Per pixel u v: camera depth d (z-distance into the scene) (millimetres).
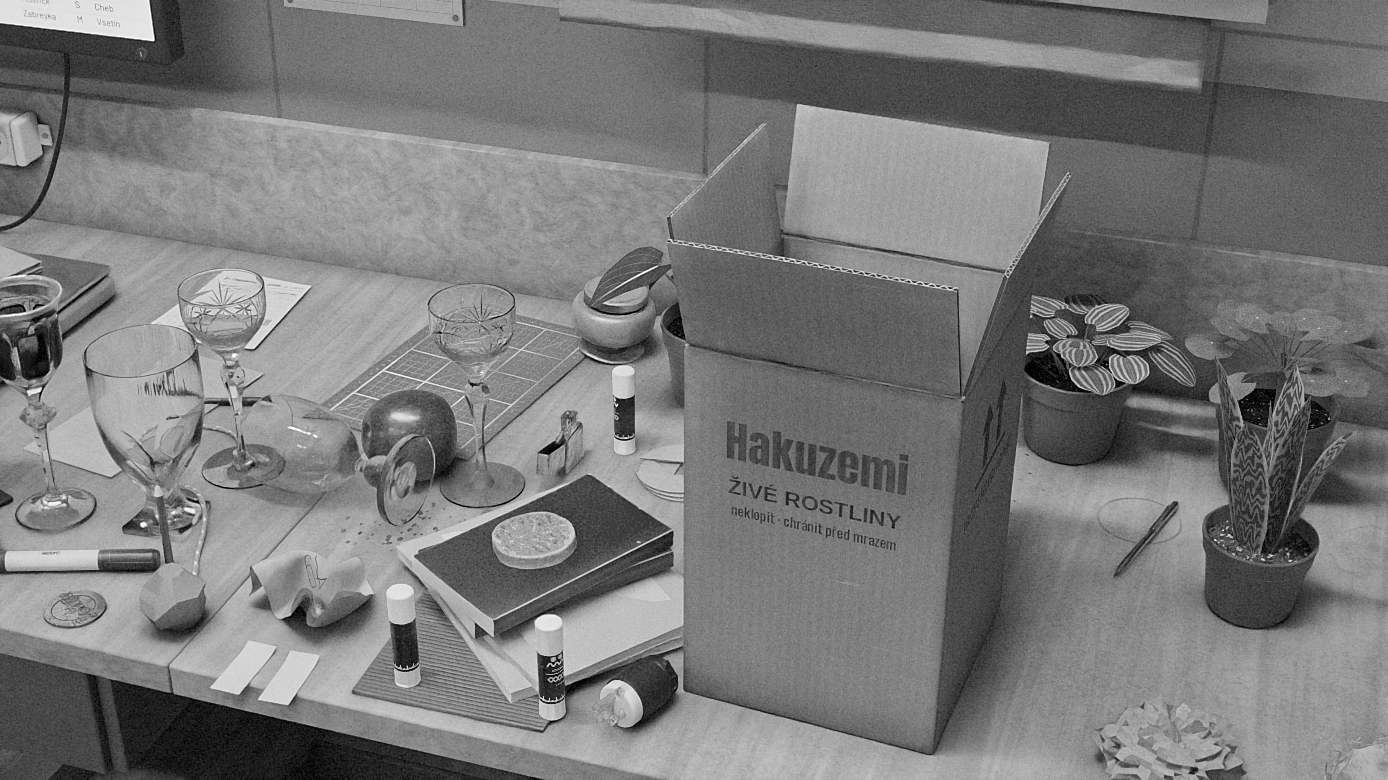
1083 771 1385
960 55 1583
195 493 1683
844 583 1357
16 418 1819
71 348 1942
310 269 2103
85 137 2140
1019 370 1424
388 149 2020
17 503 1690
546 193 1985
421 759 2450
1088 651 1510
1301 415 1454
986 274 1420
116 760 1627
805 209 1458
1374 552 1631
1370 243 1801
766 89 1923
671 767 1388
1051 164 1865
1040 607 1561
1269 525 1509
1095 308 1752
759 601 1394
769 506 1350
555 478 1730
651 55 1945
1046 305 1768
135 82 2164
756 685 1432
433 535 1609
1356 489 1718
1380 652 1509
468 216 2028
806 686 1414
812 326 1250
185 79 2140
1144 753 1342
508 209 2009
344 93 2082
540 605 1480
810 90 1908
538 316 2007
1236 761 1339
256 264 2113
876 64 1873
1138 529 1661
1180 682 1476
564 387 1875
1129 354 1862
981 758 1398
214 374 1888
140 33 1960
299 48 2073
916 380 1252
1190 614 1553
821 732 1423
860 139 1429
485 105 2034
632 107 1980
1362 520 1674
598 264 2006
